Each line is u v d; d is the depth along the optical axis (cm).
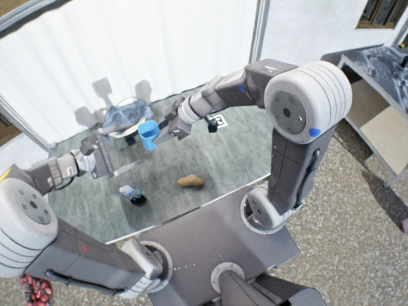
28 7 40.3
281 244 47.6
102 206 83.1
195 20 83.6
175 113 49.1
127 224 79.1
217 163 93.8
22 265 12.7
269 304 12.4
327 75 18.0
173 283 43.2
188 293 41.9
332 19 126.1
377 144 154.6
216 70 117.6
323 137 22.0
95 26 64.8
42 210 16.7
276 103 21.7
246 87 27.5
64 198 84.7
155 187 88.1
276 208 37.4
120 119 94.8
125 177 90.8
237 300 15.8
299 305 21.8
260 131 103.0
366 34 164.3
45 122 88.8
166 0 68.5
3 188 12.4
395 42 208.7
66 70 73.6
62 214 80.3
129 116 98.8
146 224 79.2
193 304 40.3
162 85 109.4
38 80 68.7
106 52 77.5
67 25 58.3
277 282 33.0
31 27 49.1
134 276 28.2
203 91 41.4
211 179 89.6
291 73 18.5
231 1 81.1
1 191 12.0
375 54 153.9
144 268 32.8
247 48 111.5
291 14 109.1
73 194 86.0
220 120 107.3
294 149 24.5
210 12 83.5
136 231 77.5
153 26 77.9
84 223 78.6
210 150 97.6
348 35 153.5
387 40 199.3
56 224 17.6
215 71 118.3
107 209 82.4
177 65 101.9
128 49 80.5
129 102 101.0
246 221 51.3
